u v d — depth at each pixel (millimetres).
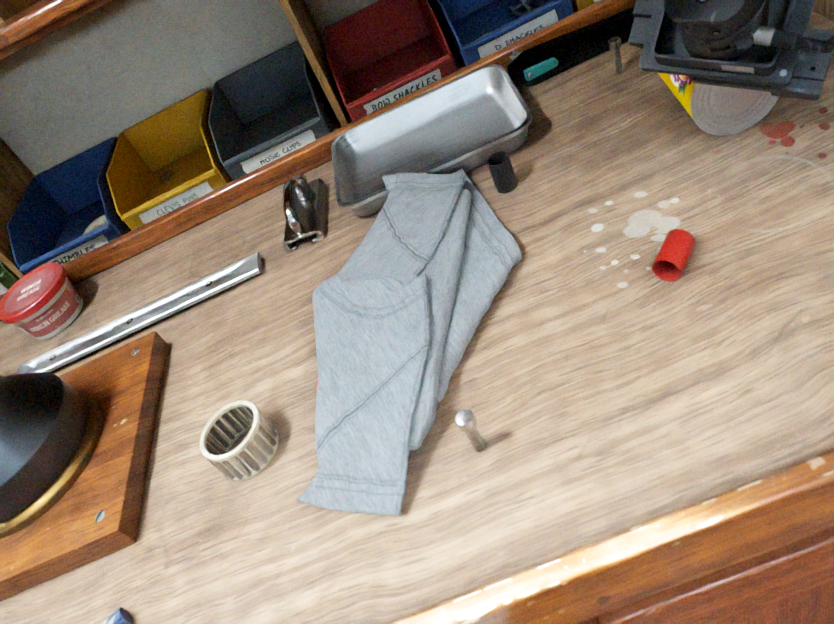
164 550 477
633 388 417
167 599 446
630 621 393
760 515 329
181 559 465
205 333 643
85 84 908
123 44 885
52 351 715
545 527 378
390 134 761
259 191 792
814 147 497
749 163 512
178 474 524
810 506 333
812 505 333
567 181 585
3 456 499
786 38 416
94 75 903
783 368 387
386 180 640
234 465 480
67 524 502
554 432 418
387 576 395
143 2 858
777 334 404
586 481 387
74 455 538
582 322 469
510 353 476
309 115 891
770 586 400
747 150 523
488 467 419
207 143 817
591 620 399
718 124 536
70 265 807
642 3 503
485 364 478
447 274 527
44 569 490
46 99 911
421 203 611
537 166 617
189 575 453
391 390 468
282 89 936
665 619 401
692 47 444
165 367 631
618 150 587
